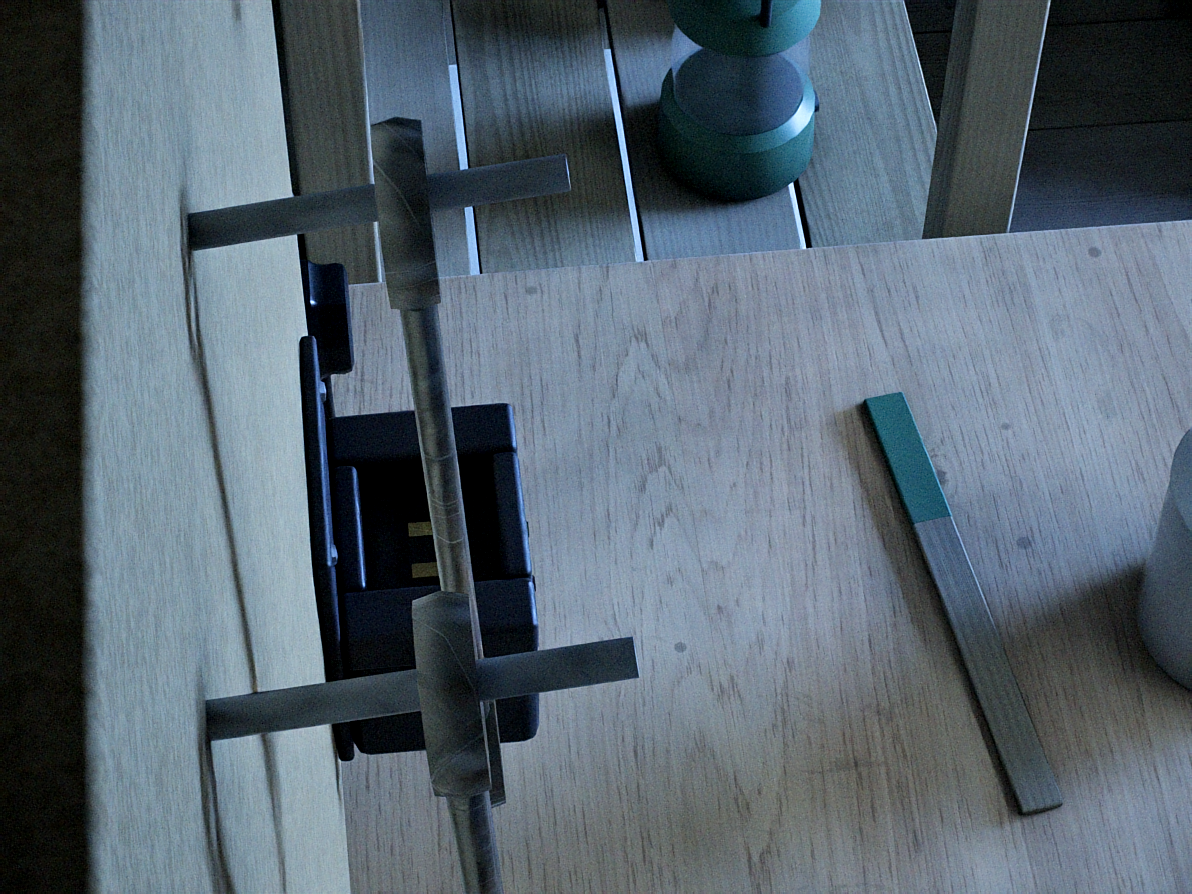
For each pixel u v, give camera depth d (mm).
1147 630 1441
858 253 1602
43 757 259
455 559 523
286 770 632
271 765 567
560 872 1373
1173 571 1388
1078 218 2809
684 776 1405
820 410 1537
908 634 1455
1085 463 1519
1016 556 1484
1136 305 1583
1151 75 2925
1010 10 1621
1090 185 2834
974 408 1539
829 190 1948
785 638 1453
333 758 1011
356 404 1536
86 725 261
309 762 775
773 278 1590
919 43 2945
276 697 398
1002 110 1690
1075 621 1460
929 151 1970
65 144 303
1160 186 2835
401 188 440
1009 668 1438
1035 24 1633
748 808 1395
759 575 1475
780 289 1586
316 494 974
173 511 371
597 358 1556
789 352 1560
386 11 2043
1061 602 1467
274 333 791
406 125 447
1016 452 1523
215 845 392
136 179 353
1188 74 2927
